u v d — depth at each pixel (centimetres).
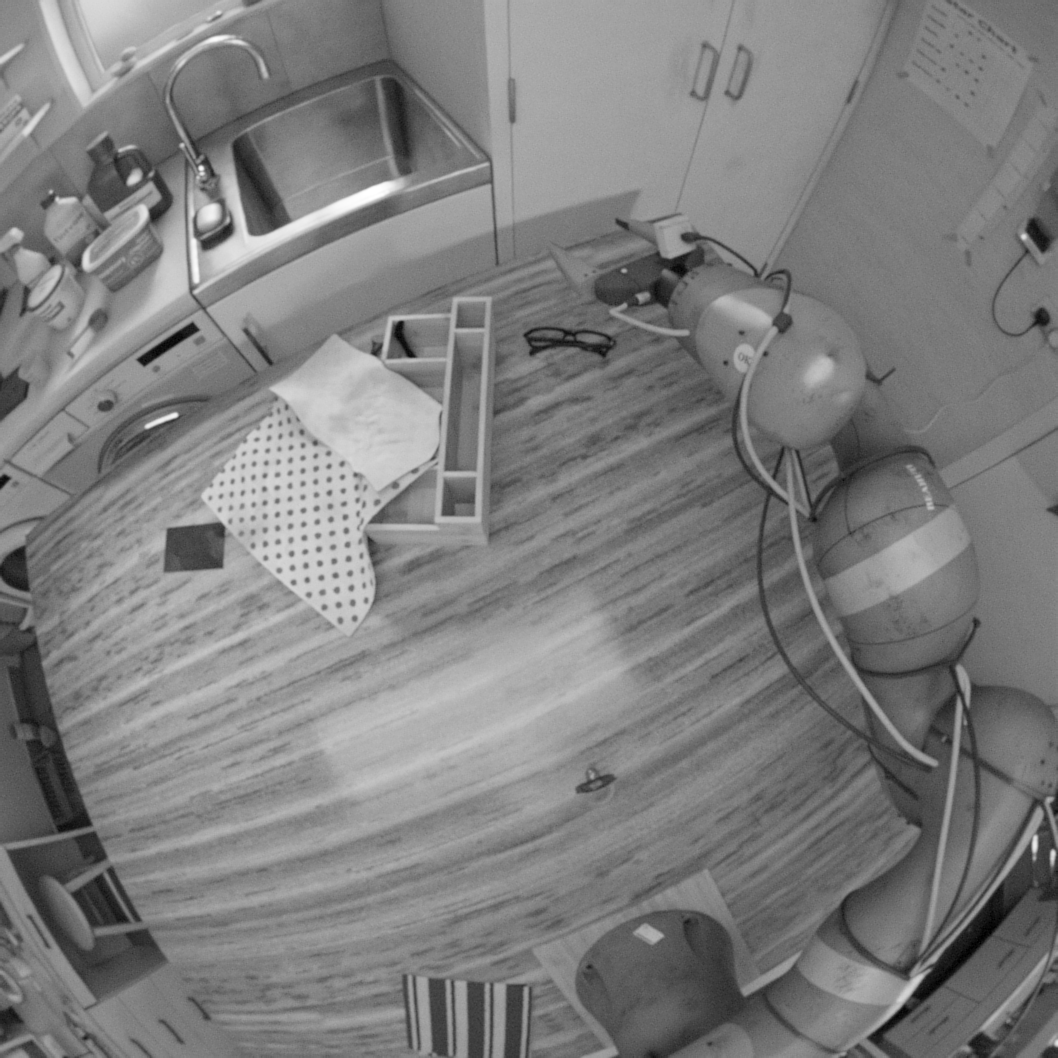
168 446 75.9
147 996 68.3
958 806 22.7
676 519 72.4
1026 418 79.9
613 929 55.4
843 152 94.1
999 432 91.7
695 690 66.2
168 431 76.7
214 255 69.5
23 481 75.9
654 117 75.3
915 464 31.4
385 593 69.7
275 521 72.2
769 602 69.2
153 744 62.8
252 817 60.7
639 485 73.7
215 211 69.2
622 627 68.5
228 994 50.0
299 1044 47.7
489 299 68.1
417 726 65.1
